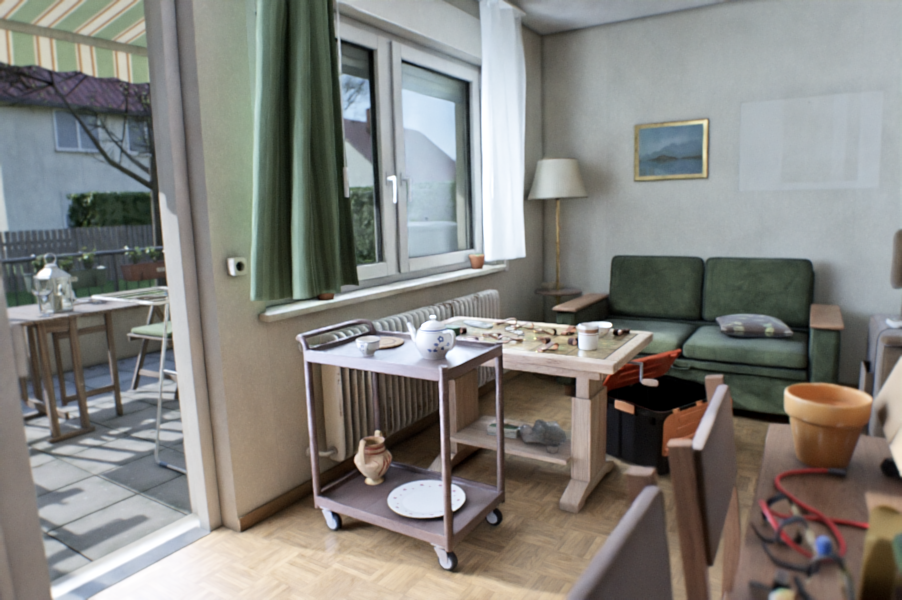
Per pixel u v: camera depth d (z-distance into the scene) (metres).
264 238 2.147
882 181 3.481
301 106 2.125
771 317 3.479
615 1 3.752
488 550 2.138
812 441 1.040
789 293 3.643
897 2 3.308
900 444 0.867
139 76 3.577
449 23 3.372
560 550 2.122
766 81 3.733
